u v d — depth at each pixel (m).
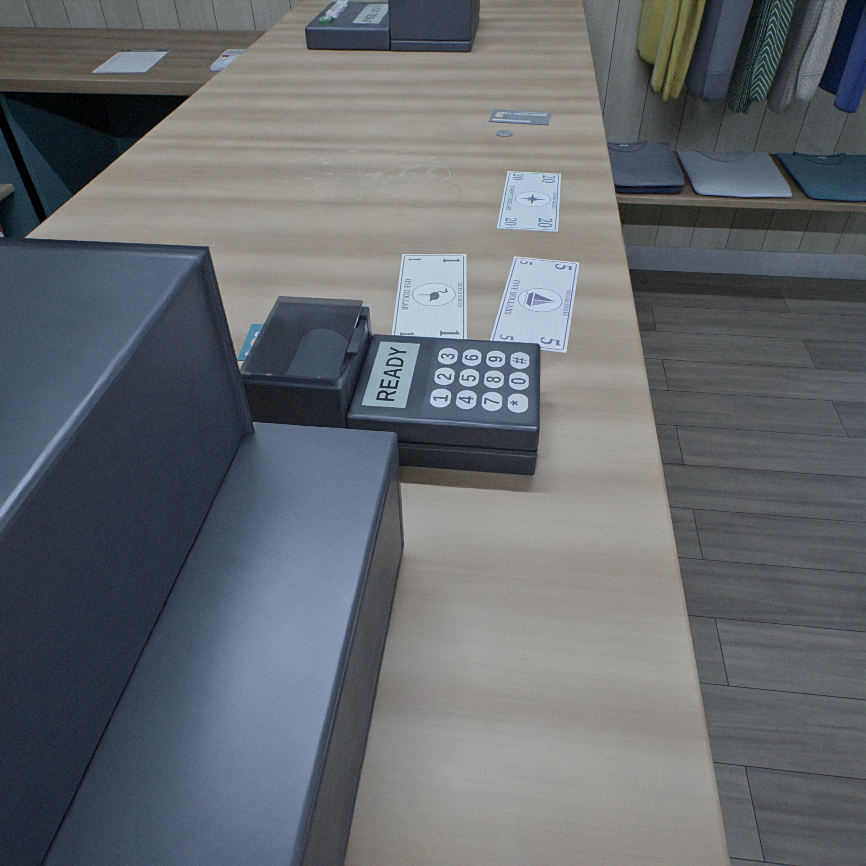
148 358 0.266
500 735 0.353
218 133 0.995
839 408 1.931
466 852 0.314
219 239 0.755
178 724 0.257
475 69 1.207
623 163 2.084
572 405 0.542
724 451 1.812
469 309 0.645
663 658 0.383
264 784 0.241
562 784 0.335
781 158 2.134
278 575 0.306
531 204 0.806
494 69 1.206
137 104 2.308
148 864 0.224
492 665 0.381
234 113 1.057
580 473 0.487
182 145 0.962
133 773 0.245
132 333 0.261
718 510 1.664
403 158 0.916
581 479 0.483
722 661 1.376
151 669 0.274
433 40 1.282
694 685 0.371
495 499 0.471
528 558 0.434
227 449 0.349
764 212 2.328
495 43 1.331
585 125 0.996
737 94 1.781
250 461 0.359
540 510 0.463
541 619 0.402
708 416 1.914
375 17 1.334
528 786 0.334
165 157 0.931
